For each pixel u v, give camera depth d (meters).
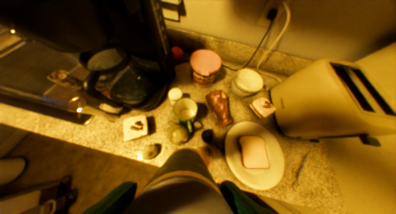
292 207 0.440
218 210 0.052
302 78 0.300
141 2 0.173
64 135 0.299
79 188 0.907
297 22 0.327
